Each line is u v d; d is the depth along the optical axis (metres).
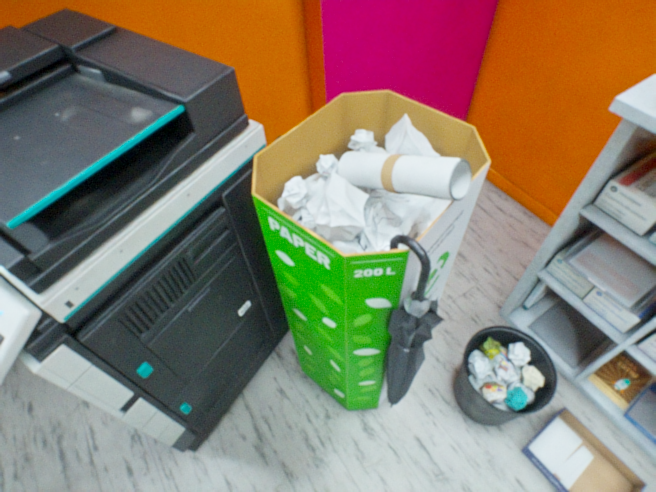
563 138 1.807
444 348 1.714
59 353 0.755
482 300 1.847
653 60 1.386
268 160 0.939
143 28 1.252
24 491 1.445
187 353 1.130
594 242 1.409
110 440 1.539
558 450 1.459
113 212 0.737
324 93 1.540
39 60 0.879
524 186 2.125
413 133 0.929
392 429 1.526
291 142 0.971
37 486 1.453
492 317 1.793
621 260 1.357
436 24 1.632
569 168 1.853
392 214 0.973
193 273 0.998
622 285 1.299
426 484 1.413
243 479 1.443
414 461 1.458
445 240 0.922
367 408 1.562
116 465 1.486
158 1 1.213
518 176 2.128
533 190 2.088
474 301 1.845
